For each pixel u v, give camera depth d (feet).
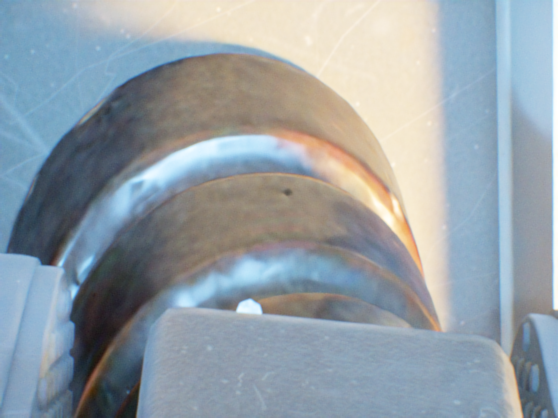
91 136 0.848
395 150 0.922
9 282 0.661
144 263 0.762
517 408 0.448
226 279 0.742
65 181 0.843
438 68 0.911
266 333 0.459
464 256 0.955
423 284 0.810
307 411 0.432
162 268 0.753
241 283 0.743
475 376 0.453
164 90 0.848
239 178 0.787
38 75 0.860
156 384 0.438
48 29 0.853
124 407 0.717
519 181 0.933
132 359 0.744
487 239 0.955
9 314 0.642
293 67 0.882
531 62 0.886
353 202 0.802
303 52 0.890
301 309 0.713
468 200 0.944
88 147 0.844
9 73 0.856
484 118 0.928
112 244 0.788
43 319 0.647
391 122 0.916
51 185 0.852
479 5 0.904
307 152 0.829
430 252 0.949
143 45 0.868
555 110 0.862
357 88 0.904
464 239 0.952
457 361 0.458
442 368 0.454
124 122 0.841
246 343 0.455
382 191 0.849
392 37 0.899
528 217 0.926
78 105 0.871
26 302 0.655
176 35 0.870
